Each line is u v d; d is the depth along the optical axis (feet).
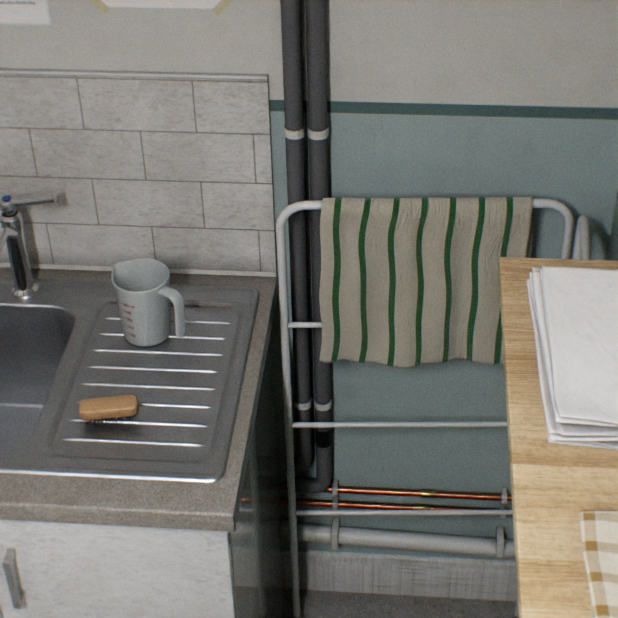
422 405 8.174
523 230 6.890
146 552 6.321
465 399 8.109
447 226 6.860
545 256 7.359
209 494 6.109
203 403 6.664
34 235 7.540
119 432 6.495
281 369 8.083
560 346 3.889
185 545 6.262
